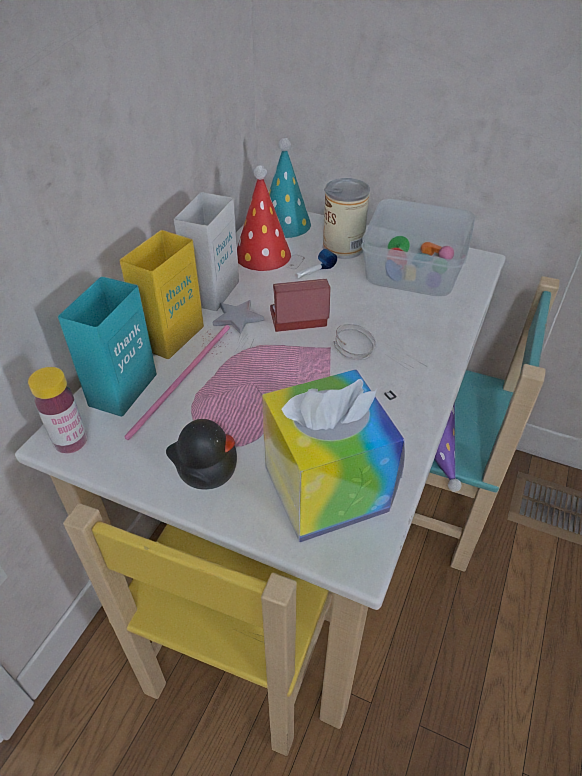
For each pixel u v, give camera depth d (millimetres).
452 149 1026
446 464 987
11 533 838
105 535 651
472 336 910
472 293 989
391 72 986
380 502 662
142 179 876
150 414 782
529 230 1062
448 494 1311
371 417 614
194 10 872
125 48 765
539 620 1111
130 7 752
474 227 1100
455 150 1025
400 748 960
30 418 805
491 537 1235
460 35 912
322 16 974
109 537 650
